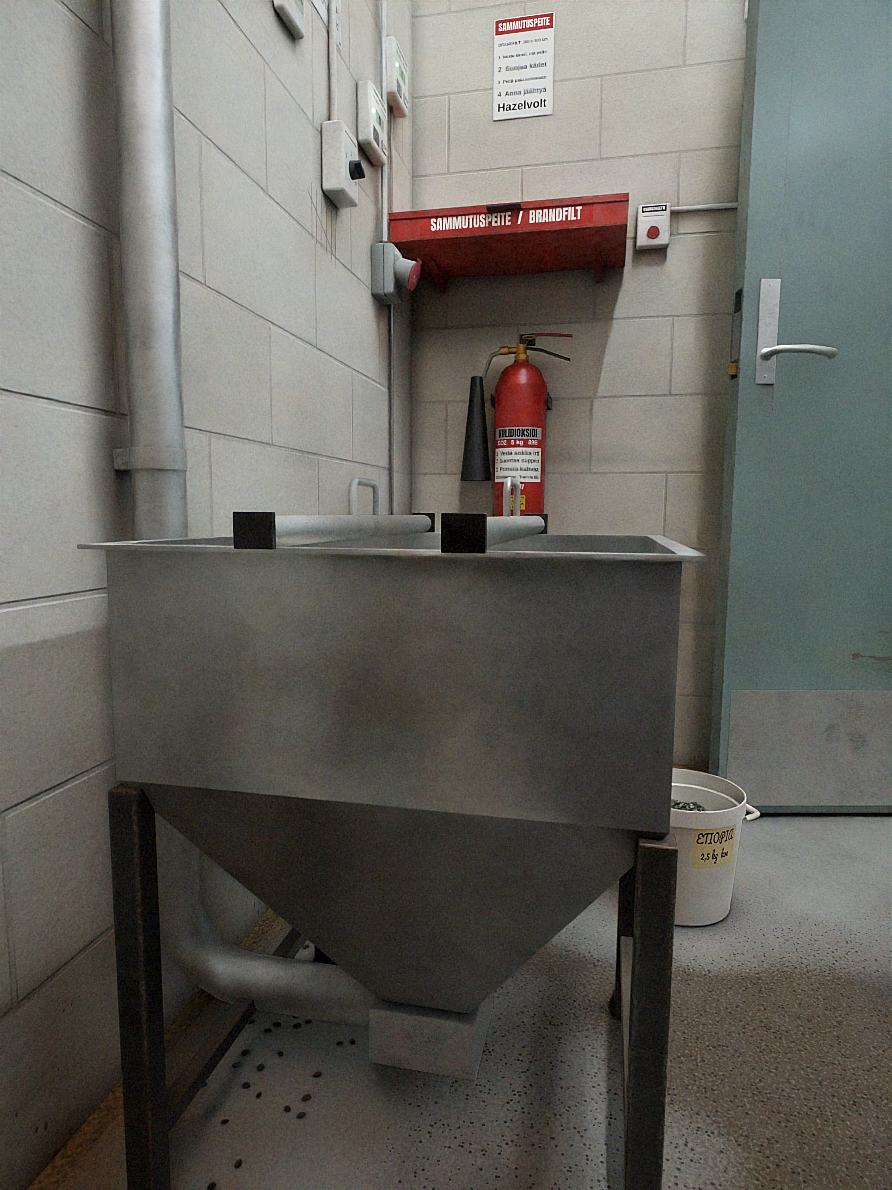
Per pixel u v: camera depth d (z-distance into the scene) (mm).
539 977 1108
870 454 1602
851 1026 1006
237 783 614
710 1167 788
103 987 863
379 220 1758
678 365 1924
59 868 786
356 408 1644
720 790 1360
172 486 834
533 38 1906
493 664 554
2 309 689
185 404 988
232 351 1105
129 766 635
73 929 810
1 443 693
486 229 1706
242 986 875
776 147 1523
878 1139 824
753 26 1516
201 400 1026
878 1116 856
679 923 1246
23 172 708
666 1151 807
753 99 1514
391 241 1758
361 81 1570
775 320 1562
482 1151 805
